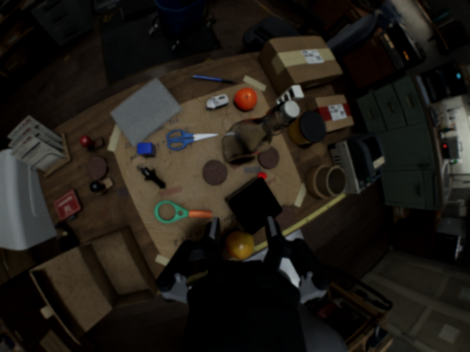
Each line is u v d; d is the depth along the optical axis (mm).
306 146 546
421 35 737
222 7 1399
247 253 418
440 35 482
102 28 1136
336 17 1258
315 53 451
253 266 133
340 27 1324
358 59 1348
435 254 1065
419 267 1203
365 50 1212
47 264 237
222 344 58
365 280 1605
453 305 462
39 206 462
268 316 71
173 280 122
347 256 1623
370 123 1515
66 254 295
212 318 73
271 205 460
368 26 470
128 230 411
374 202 1729
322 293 109
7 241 292
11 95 874
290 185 529
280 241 158
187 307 1264
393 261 1596
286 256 158
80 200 399
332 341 238
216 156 485
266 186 458
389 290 1243
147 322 1178
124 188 432
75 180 398
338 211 1590
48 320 659
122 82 1203
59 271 258
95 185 349
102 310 312
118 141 430
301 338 66
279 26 986
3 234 288
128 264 422
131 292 418
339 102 518
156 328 1191
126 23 1193
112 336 1080
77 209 383
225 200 472
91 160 400
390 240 1832
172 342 1211
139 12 1198
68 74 1077
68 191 379
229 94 497
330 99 509
